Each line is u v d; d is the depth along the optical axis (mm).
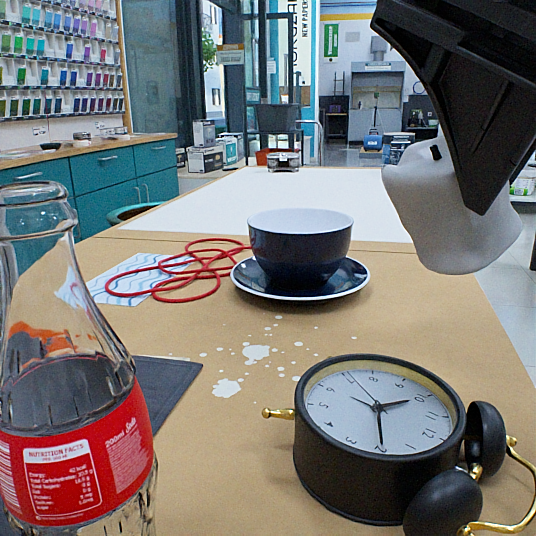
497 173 241
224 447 274
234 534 218
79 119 2881
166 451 271
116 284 521
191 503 236
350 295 487
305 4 7465
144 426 150
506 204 282
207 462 263
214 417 300
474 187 253
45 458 126
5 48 2178
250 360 364
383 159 1307
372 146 8677
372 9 11058
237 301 475
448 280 526
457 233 279
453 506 191
